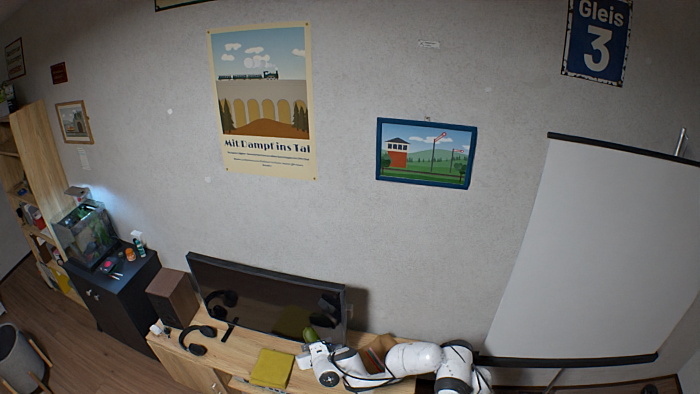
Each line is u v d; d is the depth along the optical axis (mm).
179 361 1487
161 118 1341
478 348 1615
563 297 1014
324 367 1086
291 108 1191
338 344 1335
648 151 711
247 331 1610
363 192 1298
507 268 1326
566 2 807
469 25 926
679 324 1268
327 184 1316
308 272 1581
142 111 1347
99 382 1609
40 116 1478
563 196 847
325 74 1104
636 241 848
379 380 992
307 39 1054
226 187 1441
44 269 2084
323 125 1198
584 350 1126
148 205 1643
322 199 1355
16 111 1277
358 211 1345
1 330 1252
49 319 1945
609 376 1575
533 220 904
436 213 1273
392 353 1021
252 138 1287
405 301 1539
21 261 2439
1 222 2175
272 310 1417
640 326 1007
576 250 916
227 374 1539
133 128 1408
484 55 960
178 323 1534
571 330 1082
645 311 967
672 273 862
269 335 1598
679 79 784
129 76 1270
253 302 1422
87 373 1639
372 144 1194
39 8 1168
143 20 1122
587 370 1572
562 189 838
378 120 1130
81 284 1622
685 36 703
